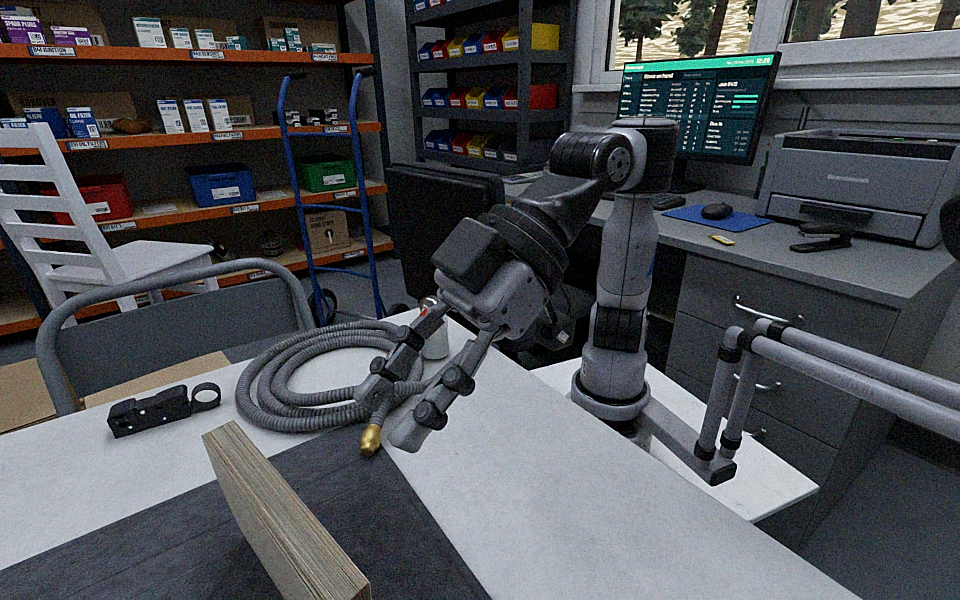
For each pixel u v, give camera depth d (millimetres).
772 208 1190
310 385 548
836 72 1317
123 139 2078
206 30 2145
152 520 373
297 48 2454
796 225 1168
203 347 840
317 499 389
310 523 245
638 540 353
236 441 304
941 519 1197
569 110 2122
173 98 2379
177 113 2184
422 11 2385
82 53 1908
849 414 904
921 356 1228
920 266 893
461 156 2446
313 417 466
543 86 2064
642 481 406
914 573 1067
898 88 1160
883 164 988
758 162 1553
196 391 495
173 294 2410
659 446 708
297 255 2858
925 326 1070
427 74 3085
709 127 1471
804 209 1109
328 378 561
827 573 1071
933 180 931
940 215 265
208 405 512
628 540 353
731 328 476
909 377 357
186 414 496
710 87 1444
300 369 581
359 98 3128
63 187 1436
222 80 2642
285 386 517
